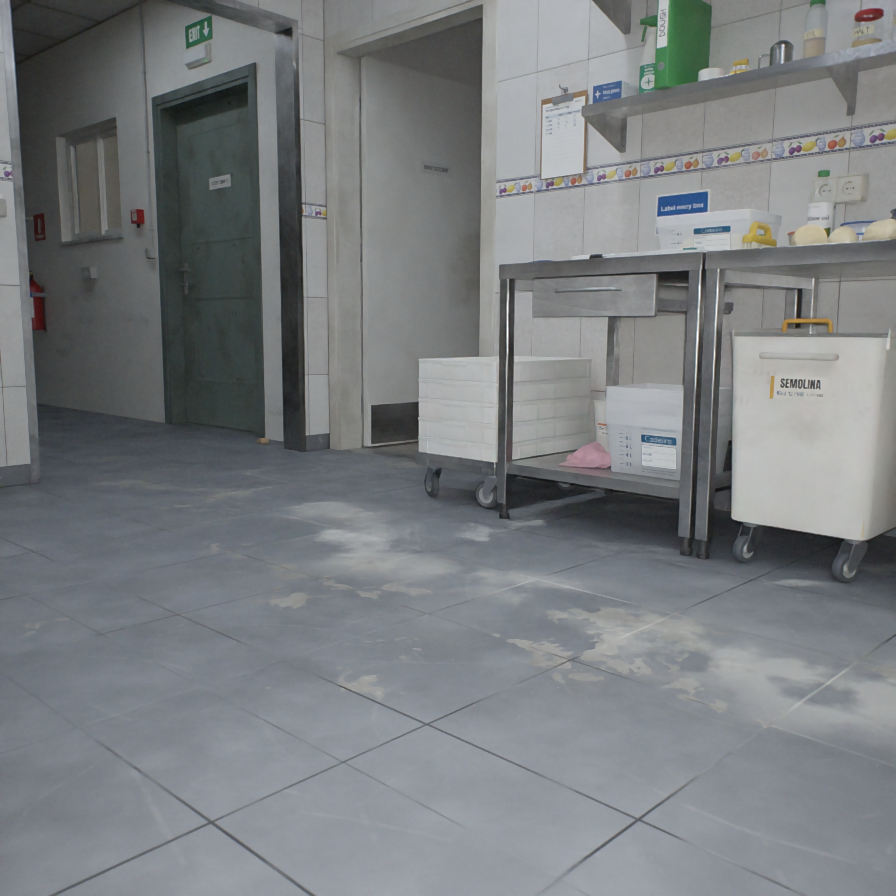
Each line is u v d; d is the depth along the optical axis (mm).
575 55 3553
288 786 1297
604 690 1641
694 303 2519
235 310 5589
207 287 5789
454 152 5132
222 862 1115
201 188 5729
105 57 6210
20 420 3686
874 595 2246
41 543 2728
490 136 3875
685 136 3257
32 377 3702
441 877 1085
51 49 6770
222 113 5486
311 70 4560
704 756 1395
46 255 7191
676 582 2341
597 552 2648
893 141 2782
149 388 6225
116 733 1463
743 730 1486
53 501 3377
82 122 6541
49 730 1476
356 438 4893
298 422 4720
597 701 1593
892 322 2828
